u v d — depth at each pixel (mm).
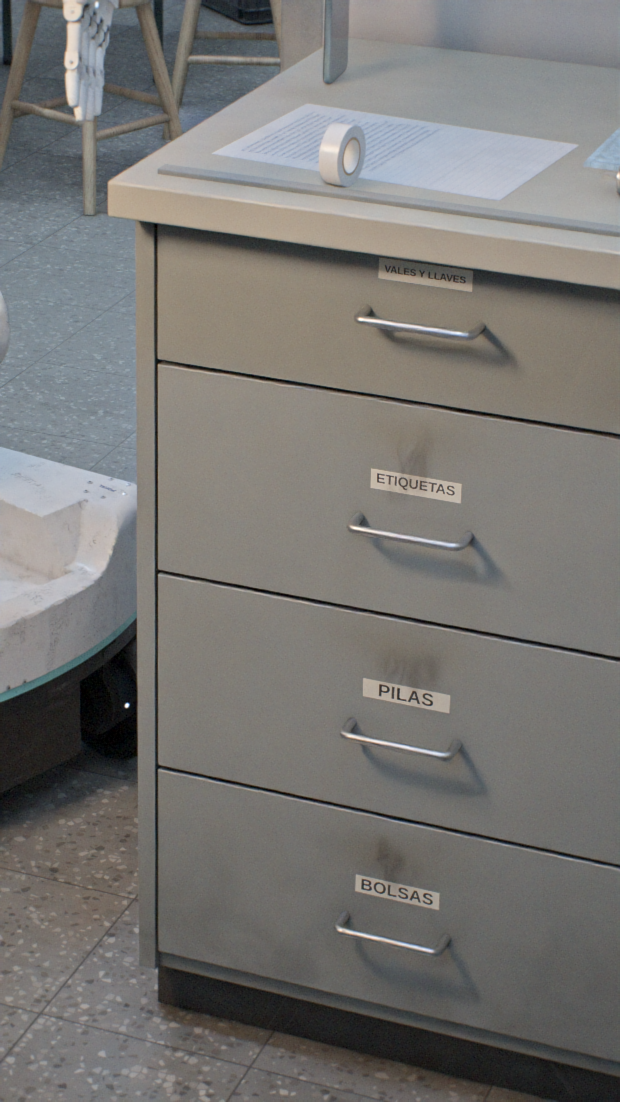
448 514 2405
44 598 3019
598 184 2380
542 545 2382
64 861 3093
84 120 2227
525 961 2573
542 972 2571
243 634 2541
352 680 2516
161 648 2584
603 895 2509
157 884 2712
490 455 2365
